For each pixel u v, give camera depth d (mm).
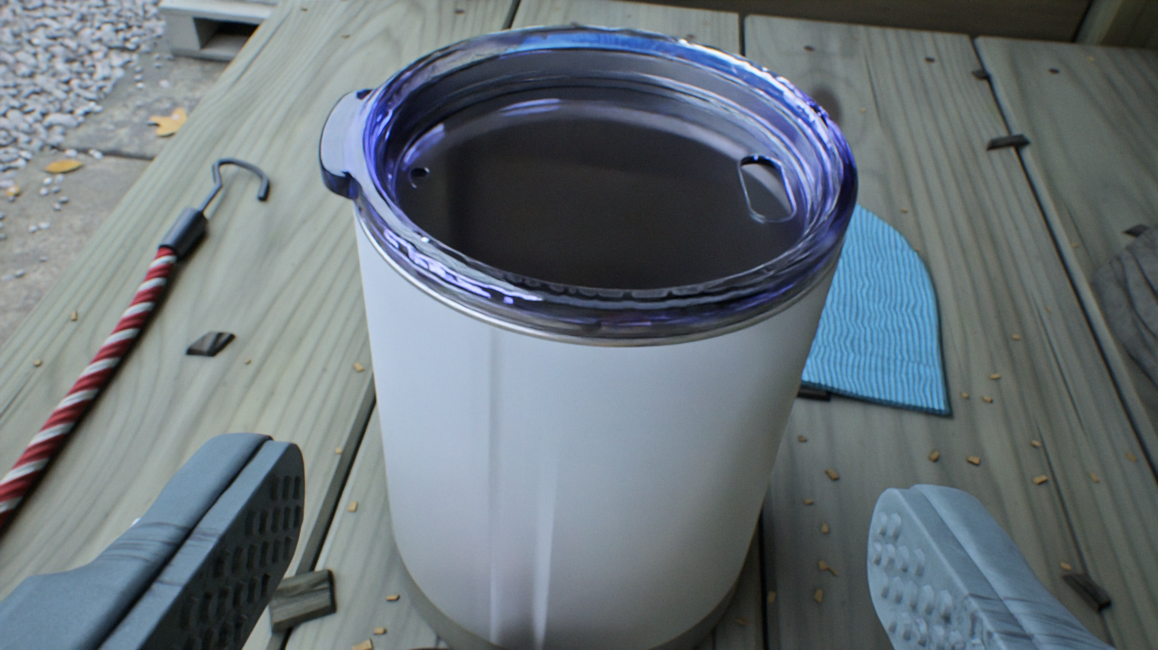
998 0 648
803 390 382
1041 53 619
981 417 382
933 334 411
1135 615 320
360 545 322
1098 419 384
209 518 100
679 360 193
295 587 305
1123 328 415
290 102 526
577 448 209
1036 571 330
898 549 115
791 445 365
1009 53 617
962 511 113
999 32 663
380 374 240
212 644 95
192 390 368
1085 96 580
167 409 361
